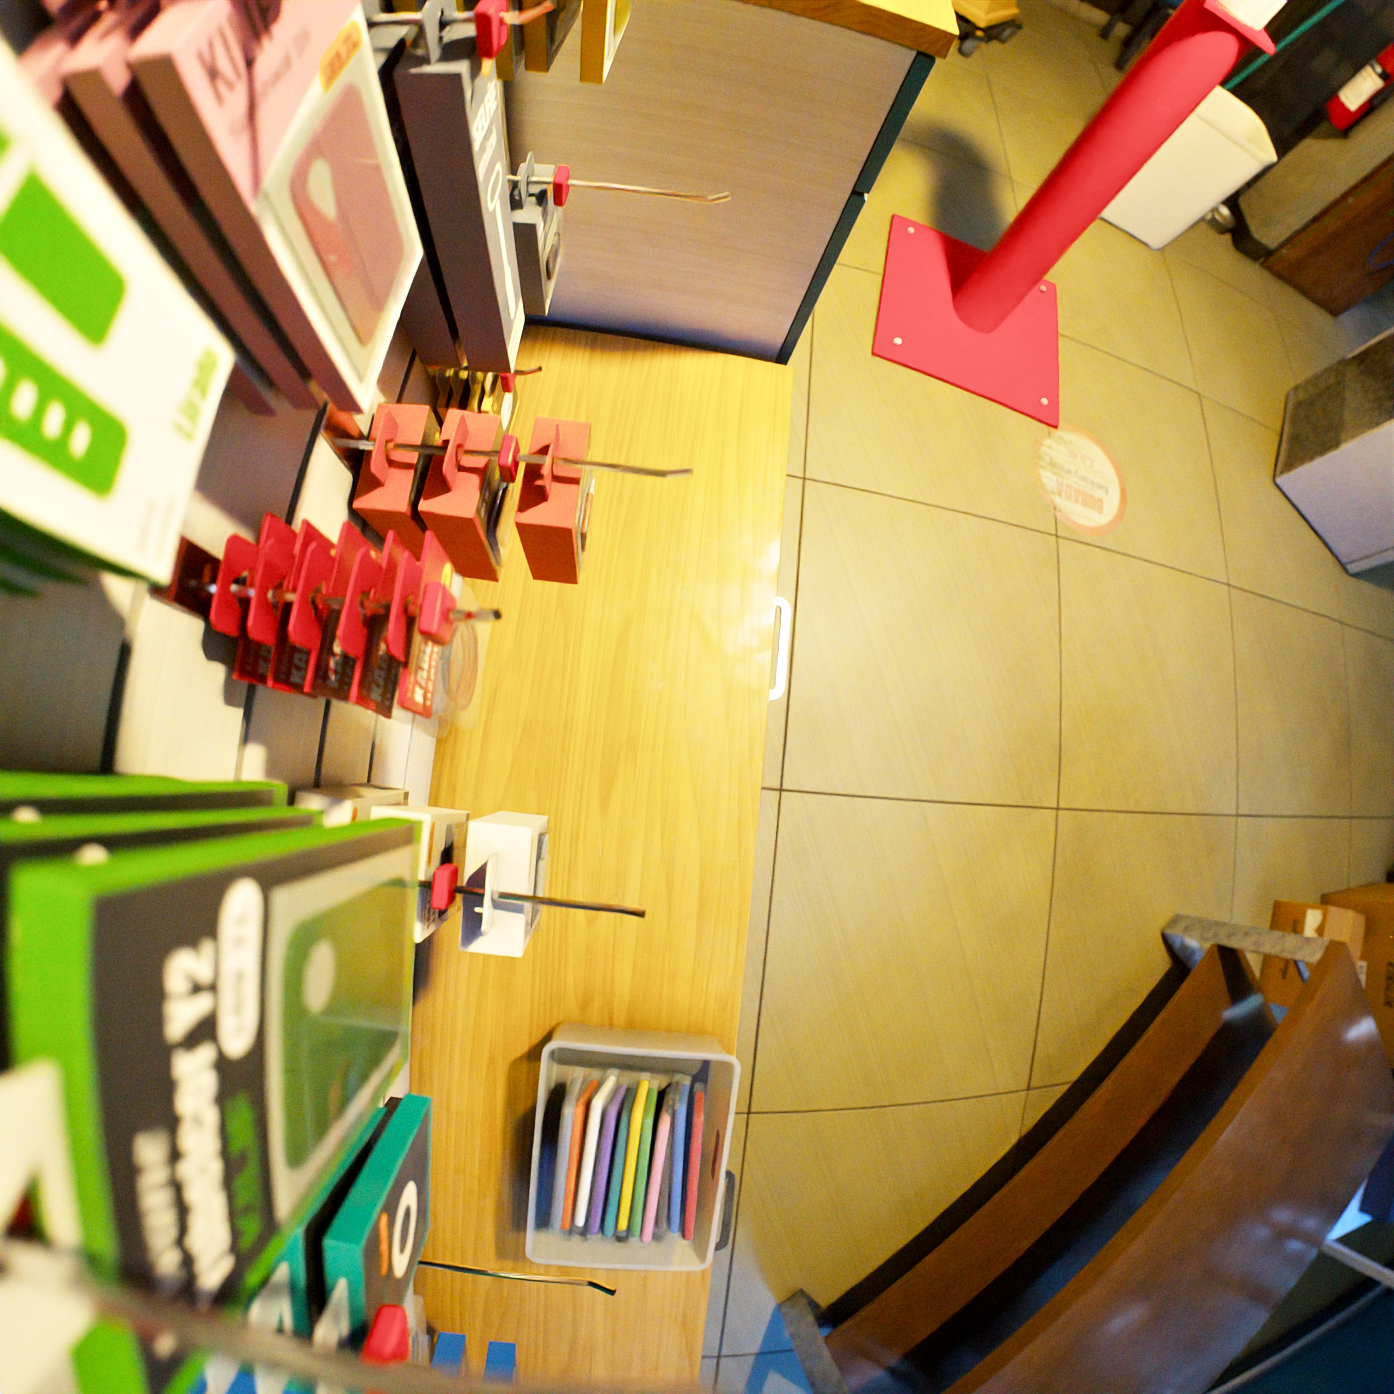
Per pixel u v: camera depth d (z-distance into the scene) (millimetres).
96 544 93
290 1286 126
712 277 696
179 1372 51
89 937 56
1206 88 662
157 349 98
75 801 104
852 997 1107
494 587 709
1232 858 1326
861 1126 1069
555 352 767
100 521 93
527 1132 619
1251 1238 720
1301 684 1465
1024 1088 1139
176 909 76
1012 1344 645
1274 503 1555
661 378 788
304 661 277
